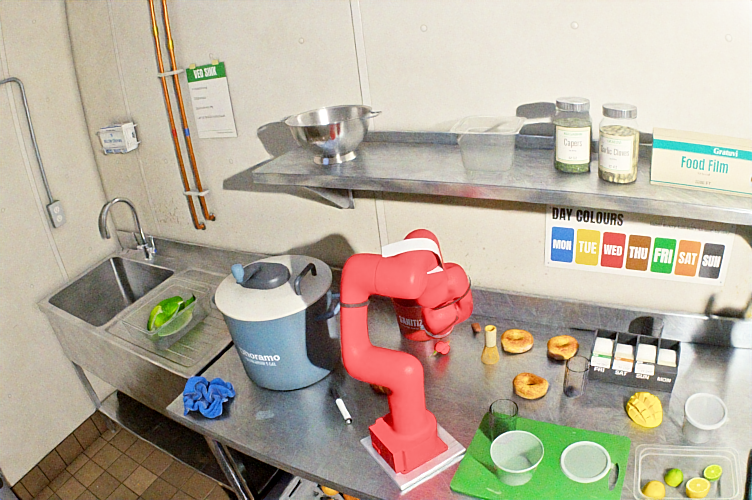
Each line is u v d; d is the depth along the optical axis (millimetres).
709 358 1207
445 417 1198
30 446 1861
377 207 1593
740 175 863
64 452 2055
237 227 1927
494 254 1486
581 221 1313
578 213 1307
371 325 1596
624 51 1064
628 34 1040
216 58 1601
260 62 1533
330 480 1047
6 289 1786
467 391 1274
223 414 1266
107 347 1654
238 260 1987
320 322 1313
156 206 2122
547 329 1466
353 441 1154
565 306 1426
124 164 2108
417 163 1243
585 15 1067
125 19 1710
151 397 1672
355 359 1003
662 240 1225
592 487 916
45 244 1987
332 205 1668
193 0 1530
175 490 1986
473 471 1018
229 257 2005
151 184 2070
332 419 1230
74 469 2051
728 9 887
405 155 1316
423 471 1032
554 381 1258
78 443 2149
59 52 1894
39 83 1829
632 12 1010
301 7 1381
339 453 1121
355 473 1061
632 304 1351
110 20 1751
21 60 1706
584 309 1402
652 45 1024
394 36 1309
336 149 1274
